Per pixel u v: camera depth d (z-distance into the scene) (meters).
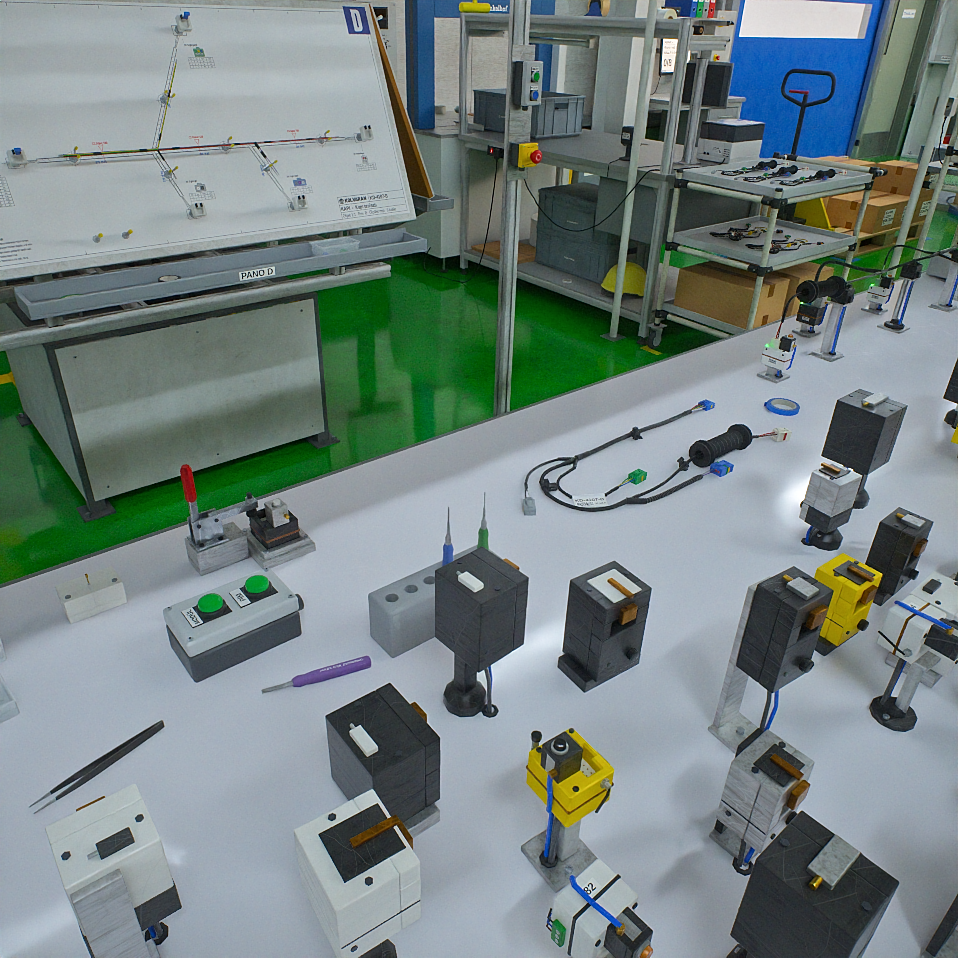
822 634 0.829
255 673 0.784
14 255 1.812
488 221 5.168
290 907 0.581
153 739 0.710
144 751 0.698
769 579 0.649
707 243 3.647
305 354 2.865
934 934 0.551
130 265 2.830
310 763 0.692
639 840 0.636
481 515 1.042
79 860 0.466
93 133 1.893
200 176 2.048
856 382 1.465
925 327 1.744
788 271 3.838
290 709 0.745
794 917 0.460
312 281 2.550
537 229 4.720
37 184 1.830
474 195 5.008
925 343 1.656
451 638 0.689
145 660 0.795
